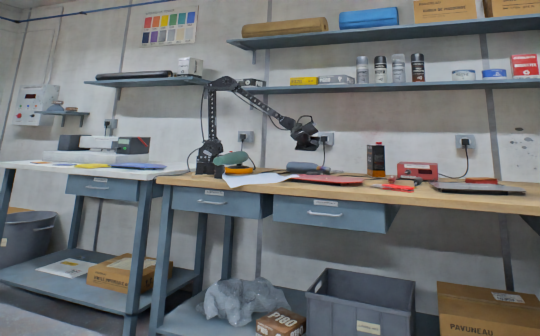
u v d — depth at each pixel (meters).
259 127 2.219
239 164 1.867
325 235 1.923
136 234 1.686
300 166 1.855
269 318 1.468
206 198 1.527
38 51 3.169
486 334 1.201
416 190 1.374
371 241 1.835
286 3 2.369
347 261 1.852
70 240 2.439
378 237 1.828
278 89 1.982
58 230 2.590
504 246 1.630
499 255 1.630
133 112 2.607
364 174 1.879
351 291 1.639
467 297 1.381
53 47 3.109
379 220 1.265
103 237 2.434
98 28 2.961
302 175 1.639
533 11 1.630
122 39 2.829
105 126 2.585
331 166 2.003
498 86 1.709
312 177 1.573
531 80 1.548
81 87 2.864
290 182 1.540
